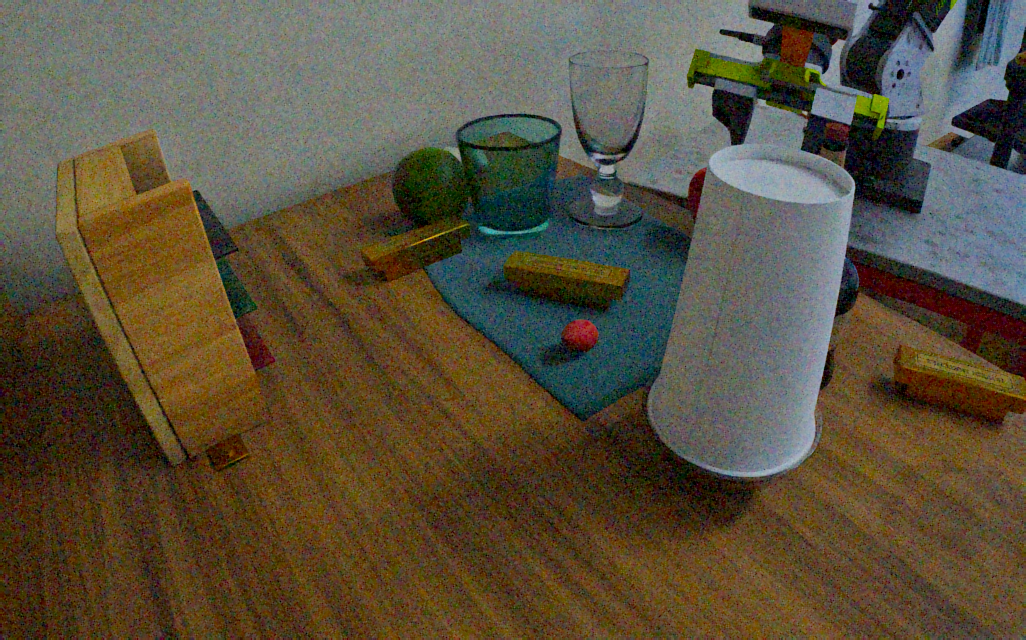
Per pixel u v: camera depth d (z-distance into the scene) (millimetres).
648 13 837
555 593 275
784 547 281
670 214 568
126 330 295
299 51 587
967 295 471
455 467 341
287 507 323
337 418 378
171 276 298
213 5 513
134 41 485
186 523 315
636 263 500
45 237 513
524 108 793
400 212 605
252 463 350
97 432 376
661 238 530
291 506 324
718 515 301
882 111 471
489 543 300
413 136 717
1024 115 1123
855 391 363
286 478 340
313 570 291
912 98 563
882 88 547
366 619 268
